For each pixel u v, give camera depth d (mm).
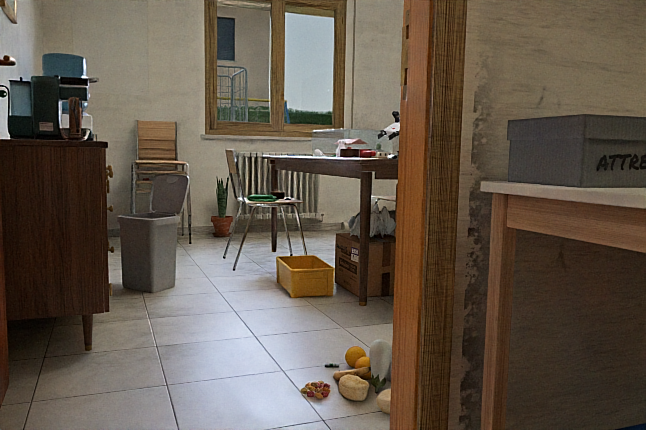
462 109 1116
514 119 1163
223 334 2407
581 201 888
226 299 2982
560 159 976
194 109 5206
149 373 1970
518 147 1080
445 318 1142
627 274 1326
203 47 5174
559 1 1170
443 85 1081
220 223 5127
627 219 840
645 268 1345
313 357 2155
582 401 1320
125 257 3156
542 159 1019
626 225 842
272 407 1724
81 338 2322
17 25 3301
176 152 5042
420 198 1109
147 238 3049
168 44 5063
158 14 5005
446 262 1128
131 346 2238
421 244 1115
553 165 992
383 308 2864
